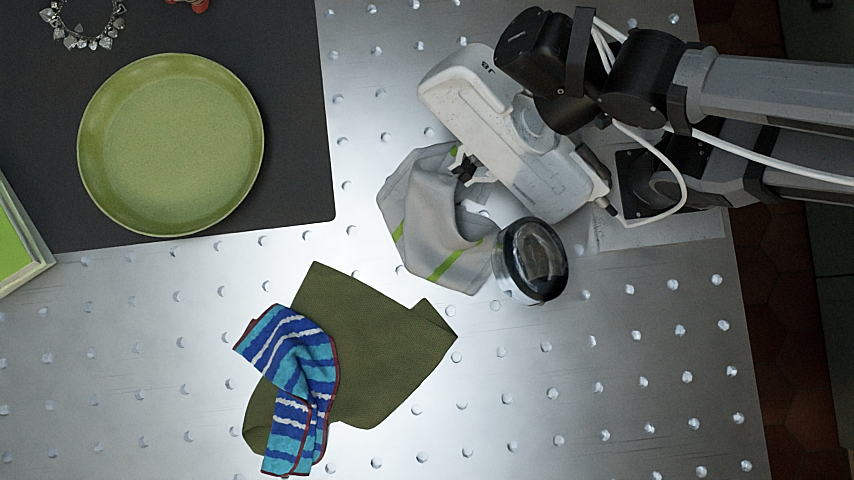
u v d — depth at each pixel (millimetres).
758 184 519
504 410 707
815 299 1637
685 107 461
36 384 709
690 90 455
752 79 437
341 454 702
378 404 685
